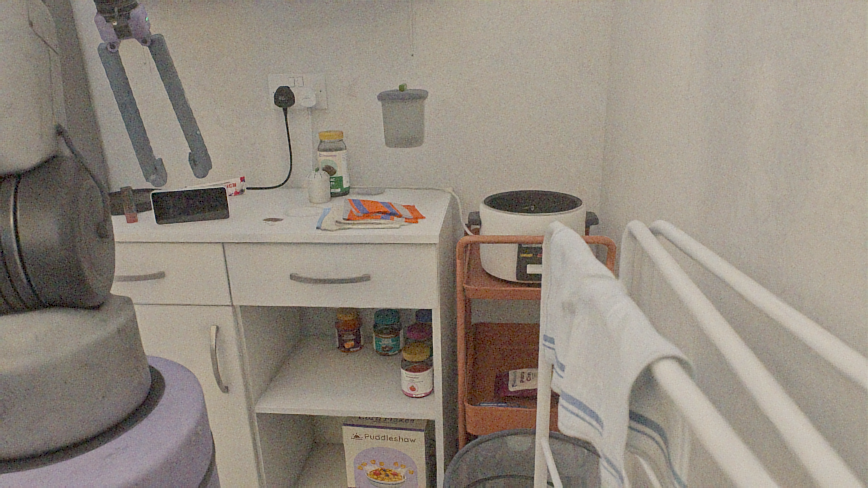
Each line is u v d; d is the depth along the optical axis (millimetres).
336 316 1523
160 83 1494
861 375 315
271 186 1516
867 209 411
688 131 799
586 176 1457
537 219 1112
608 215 1361
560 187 1473
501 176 1480
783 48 534
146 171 1144
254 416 1324
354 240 1128
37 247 474
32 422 500
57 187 485
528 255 1126
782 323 385
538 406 699
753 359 327
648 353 338
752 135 598
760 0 581
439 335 1208
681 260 825
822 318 467
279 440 1470
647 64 1018
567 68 1380
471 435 1616
